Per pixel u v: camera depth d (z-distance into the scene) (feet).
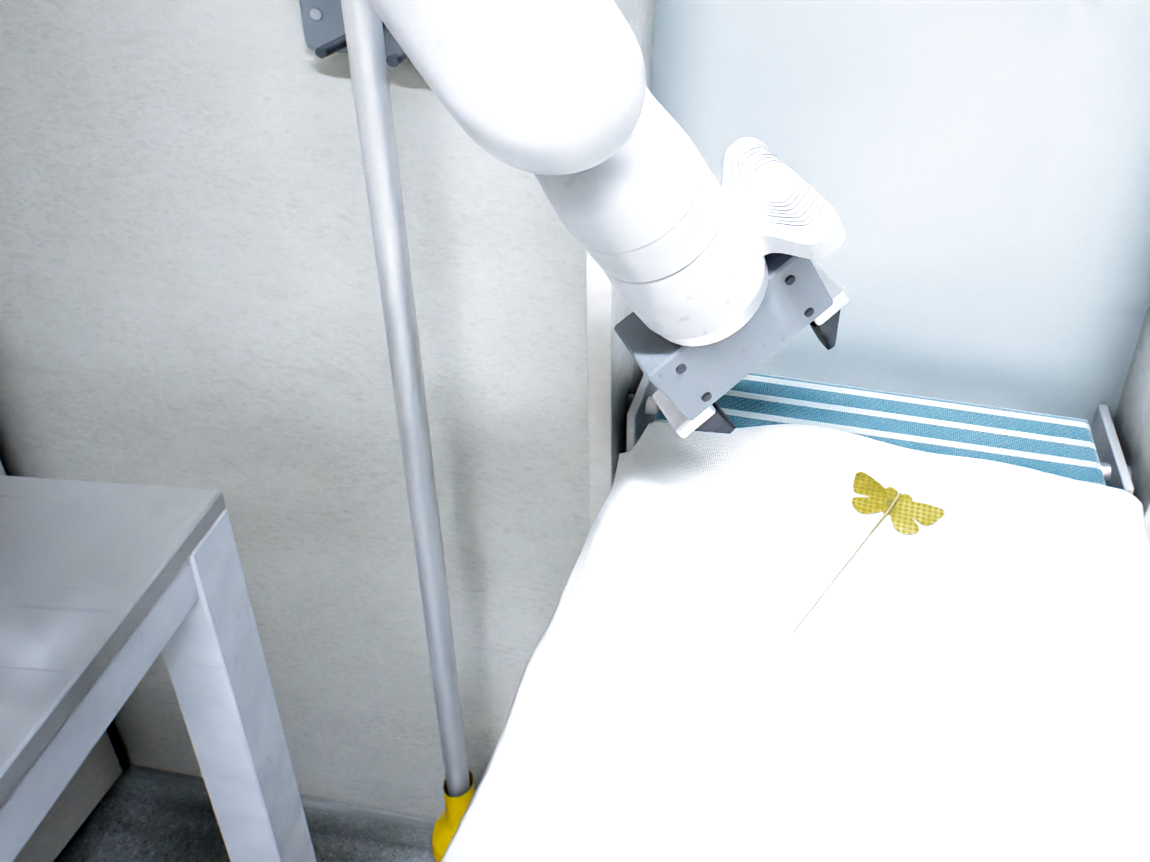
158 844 3.804
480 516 2.925
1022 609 1.747
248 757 2.088
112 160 2.485
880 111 2.130
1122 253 2.216
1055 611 1.750
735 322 1.501
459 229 2.451
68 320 2.762
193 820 3.884
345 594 3.173
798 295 1.641
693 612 1.680
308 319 2.650
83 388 2.882
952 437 2.182
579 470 2.786
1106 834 1.388
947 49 2.046
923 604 1.739
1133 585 1.811
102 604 1.627
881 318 2.381
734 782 1.412
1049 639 1.692
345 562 3.099
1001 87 2.070
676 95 2.174
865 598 1.740
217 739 2.057
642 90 1.089
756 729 1.490
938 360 2.418
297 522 3.040
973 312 2.340
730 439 2.104
